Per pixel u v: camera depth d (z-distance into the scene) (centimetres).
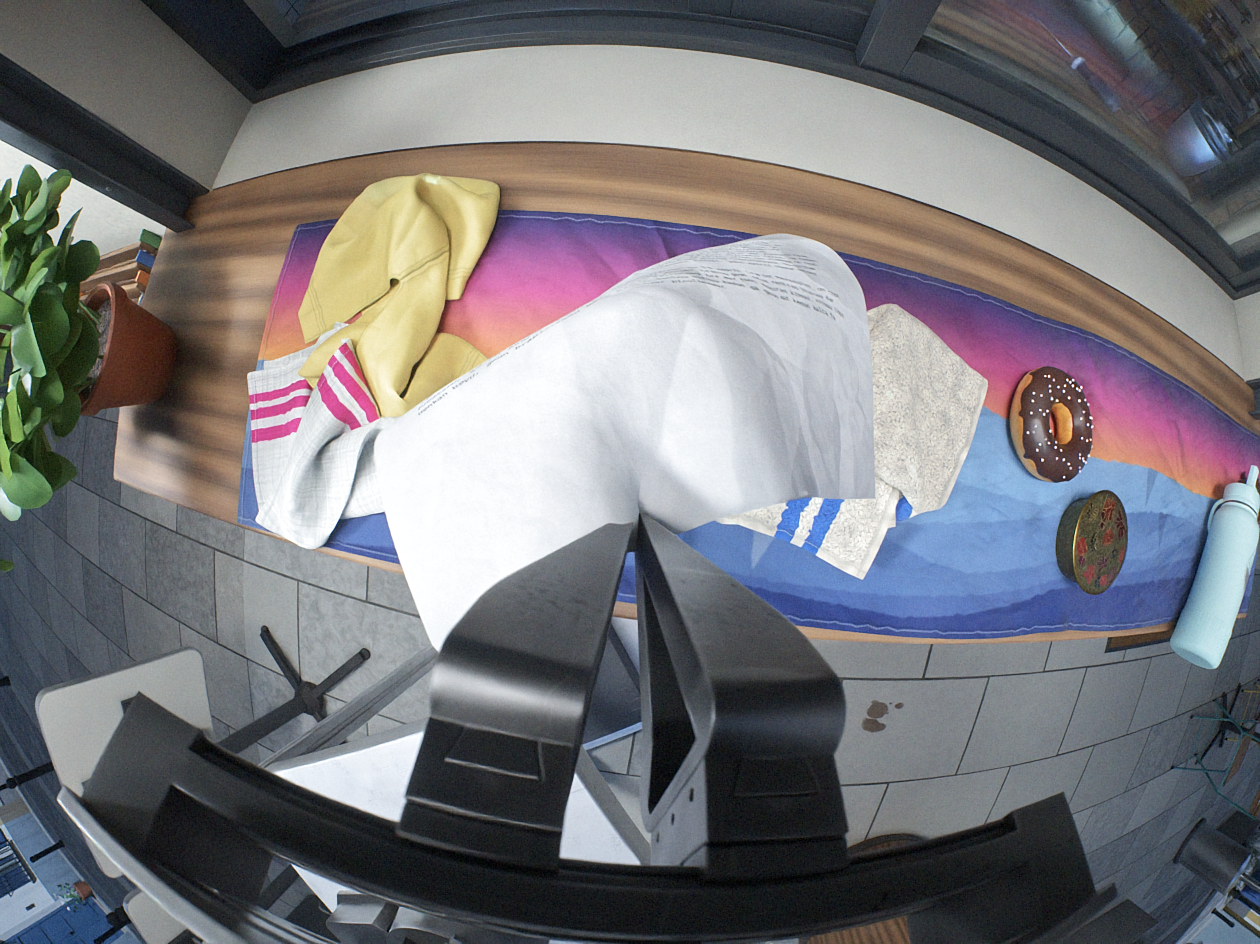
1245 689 109.8
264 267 38.9
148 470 39.2
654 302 12.8
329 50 37.9
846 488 18.2
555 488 12.0
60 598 151.8
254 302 38.8
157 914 43.3
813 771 5.4
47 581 153.5
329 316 37.8
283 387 37.3
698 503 13.2
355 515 35.7
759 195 36.6
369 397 34.5
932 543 34.9
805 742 5.5
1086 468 34.2
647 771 8.5
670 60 37.5
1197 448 32.9
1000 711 127.3
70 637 150.5
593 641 6.4
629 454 13.1
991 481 34.8
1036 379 31.6
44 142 12.6
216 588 142.9
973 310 35.3
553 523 11.5
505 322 37.2
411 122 38.6
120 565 147.2
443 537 12.1
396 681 81.1
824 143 36.5
